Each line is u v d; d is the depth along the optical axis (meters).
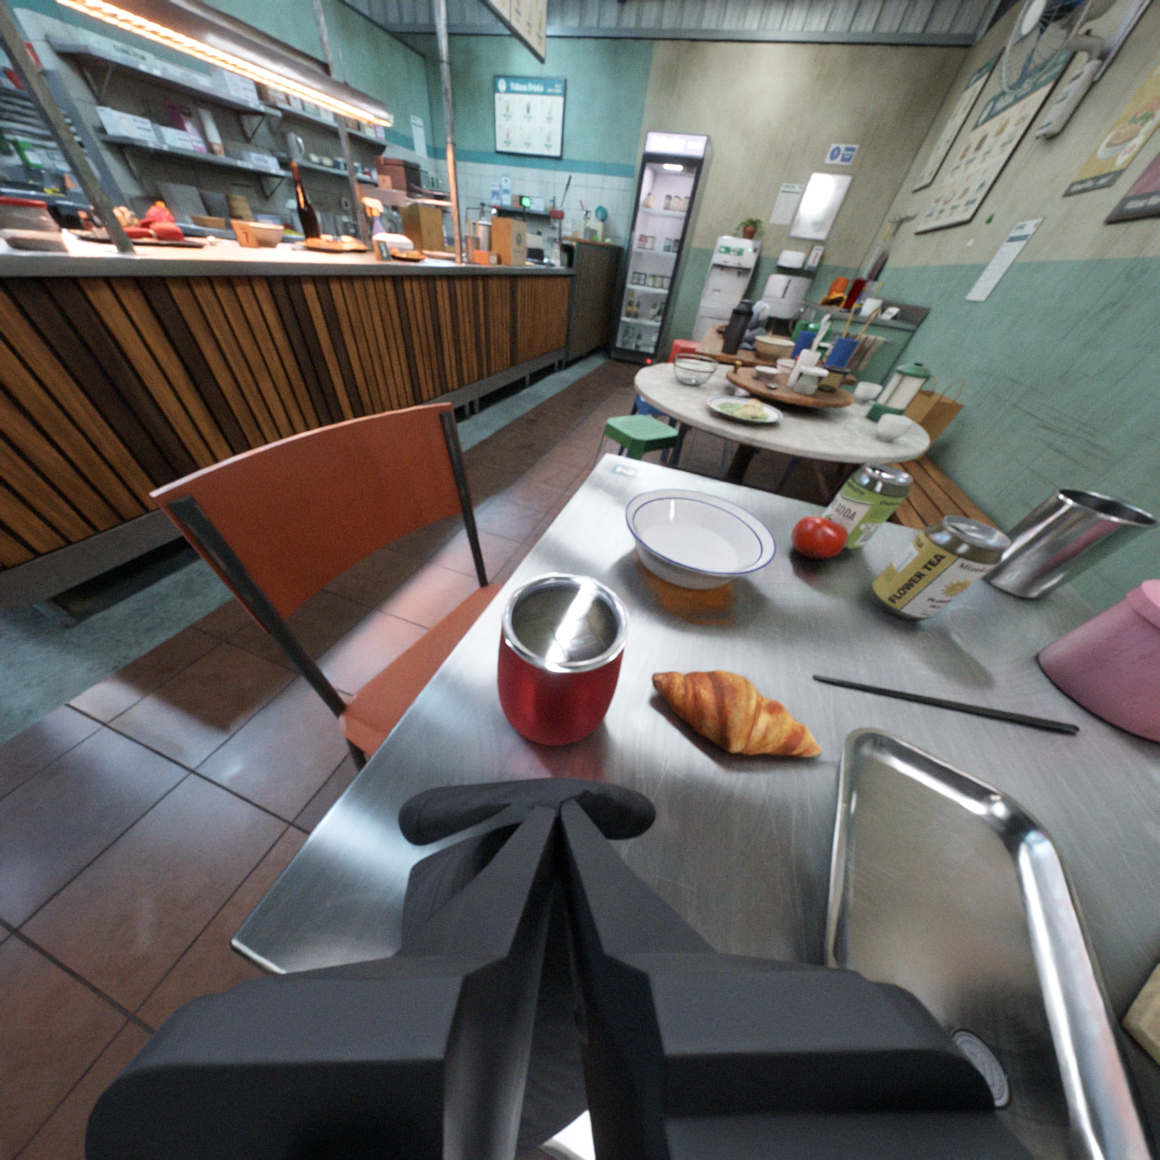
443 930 0.056
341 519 0.513
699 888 0.221
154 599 1.227
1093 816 0.278
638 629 0.371
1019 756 0.309
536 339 3.187
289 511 0.447
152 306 1.025
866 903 0.223
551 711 0.223
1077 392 1.185
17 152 3.687
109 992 0.620
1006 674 0.377
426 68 4.076
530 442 2.517
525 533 1.723
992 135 2.171
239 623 1.192
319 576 0.503
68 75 2.132
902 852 0.246
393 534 0.598
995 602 0.467
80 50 2.019
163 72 2.254
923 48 3.034
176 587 1.274
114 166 2.378
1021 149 1.888
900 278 2.815
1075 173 1.492
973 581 0.370
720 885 0.223
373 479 0.536
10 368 0.844
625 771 0.267
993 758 0.305
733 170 3.791
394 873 0.212
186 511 0.341
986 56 2.640
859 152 3.461
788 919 0.215
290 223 3.363
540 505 1.922
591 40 3.577
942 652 0.391
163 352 1.070
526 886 0.065
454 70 4.013
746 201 3.895
